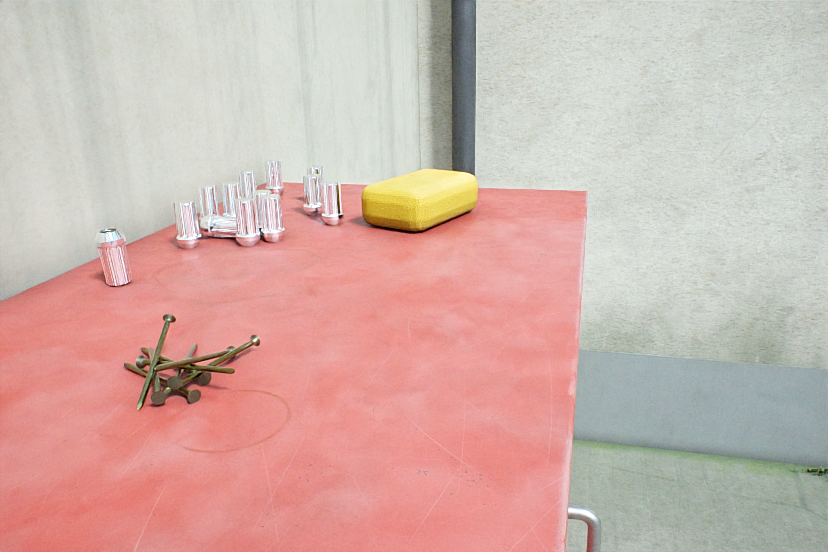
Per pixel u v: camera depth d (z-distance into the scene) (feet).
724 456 7.007
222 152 3.147
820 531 5.930
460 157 6.428
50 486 1.139
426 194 2.516
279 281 2.083
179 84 2.791
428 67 6.509
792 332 6.461
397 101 5.890
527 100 6.383
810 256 6.210
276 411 1.352
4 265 2.002
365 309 1.851
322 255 2.325
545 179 6.574
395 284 2.033
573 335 1.660
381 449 1.218
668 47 5.953
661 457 7.017
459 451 1.207
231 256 2.338
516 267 2.156
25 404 1.402
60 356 1.615
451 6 6.111
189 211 2.391
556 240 2.428
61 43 2.164
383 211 2.574
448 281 2.047
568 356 1.552
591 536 2.220
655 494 6.458
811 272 6.251
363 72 4.986
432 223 2.573
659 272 6.589
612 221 6.544
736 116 5.994
